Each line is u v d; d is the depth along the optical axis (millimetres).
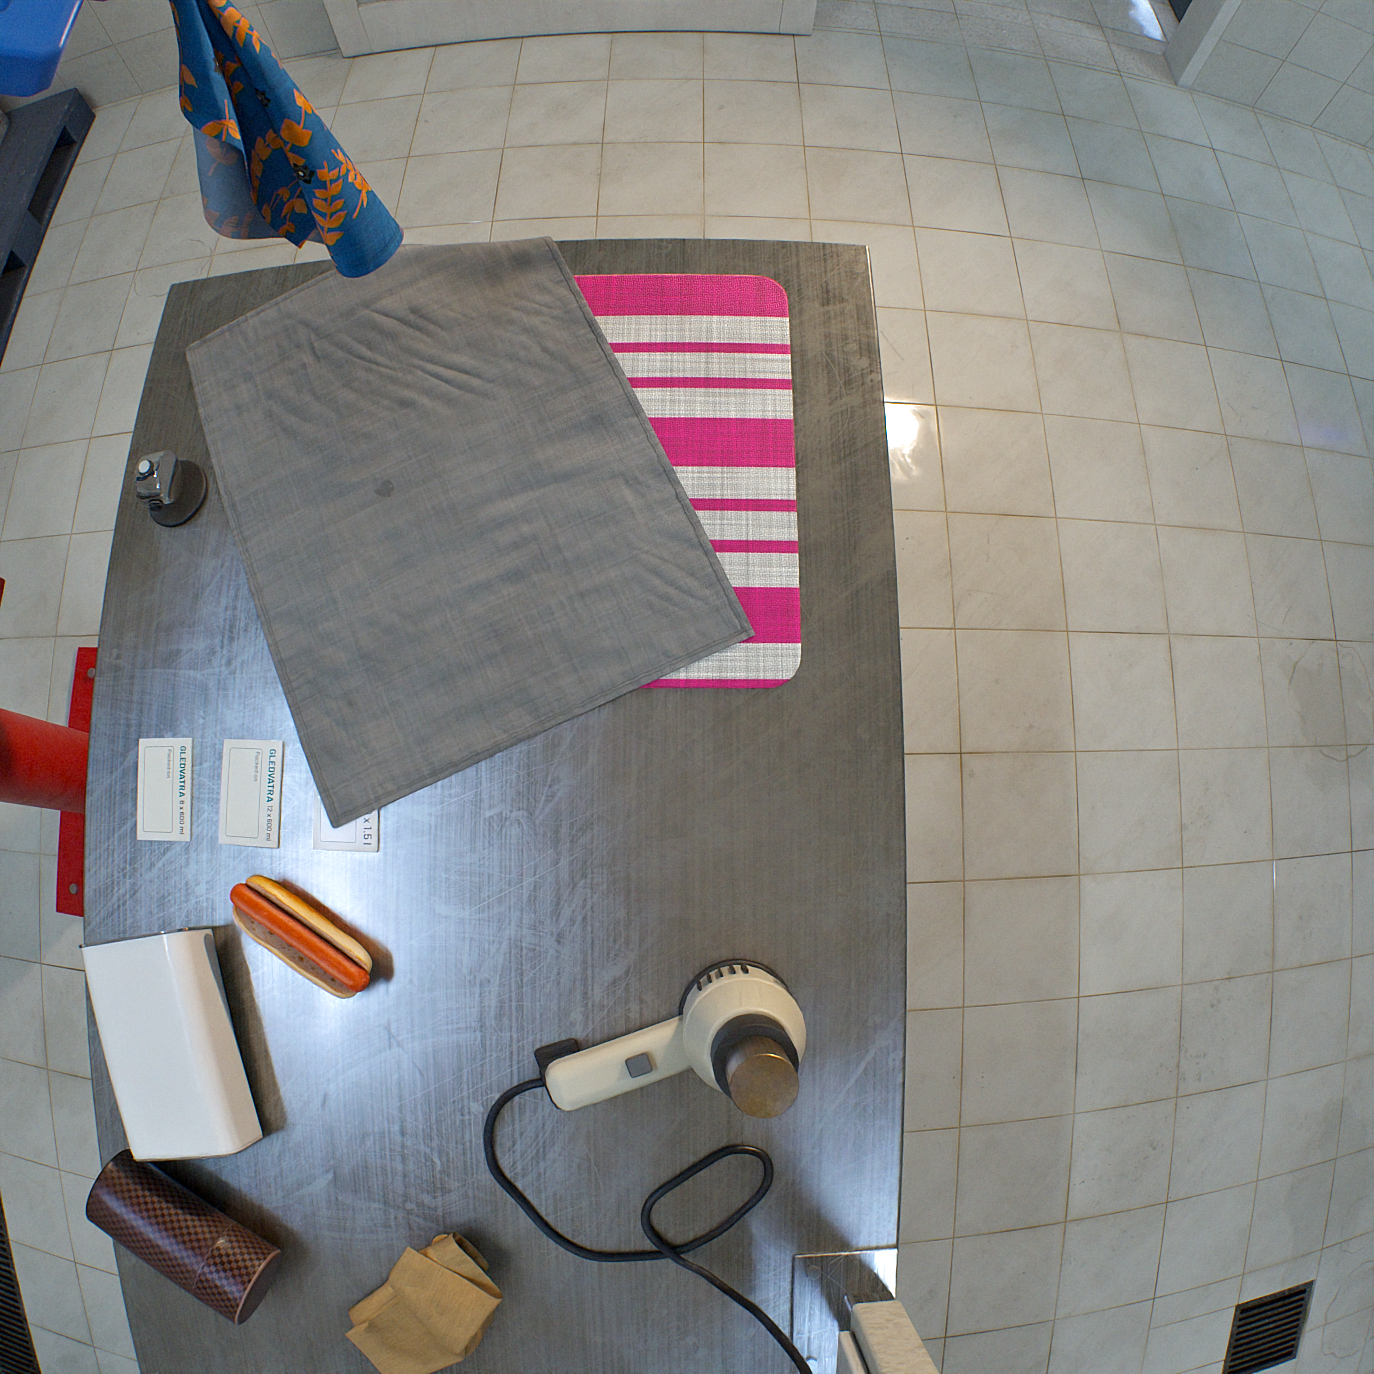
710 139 1747
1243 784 1546
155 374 775
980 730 1550
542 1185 667
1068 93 1818
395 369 774
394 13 1660
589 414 770
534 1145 672
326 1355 629
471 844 711
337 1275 644
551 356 779
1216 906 1507
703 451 768
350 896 701
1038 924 1497
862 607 750
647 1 1701
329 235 569
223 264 1678
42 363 1637
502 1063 683
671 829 717
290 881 701
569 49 1793
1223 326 1713
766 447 770
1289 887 1515
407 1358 607
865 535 761
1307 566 1624
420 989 691
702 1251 660
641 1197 667
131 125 1760
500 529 751
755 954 703
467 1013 689
